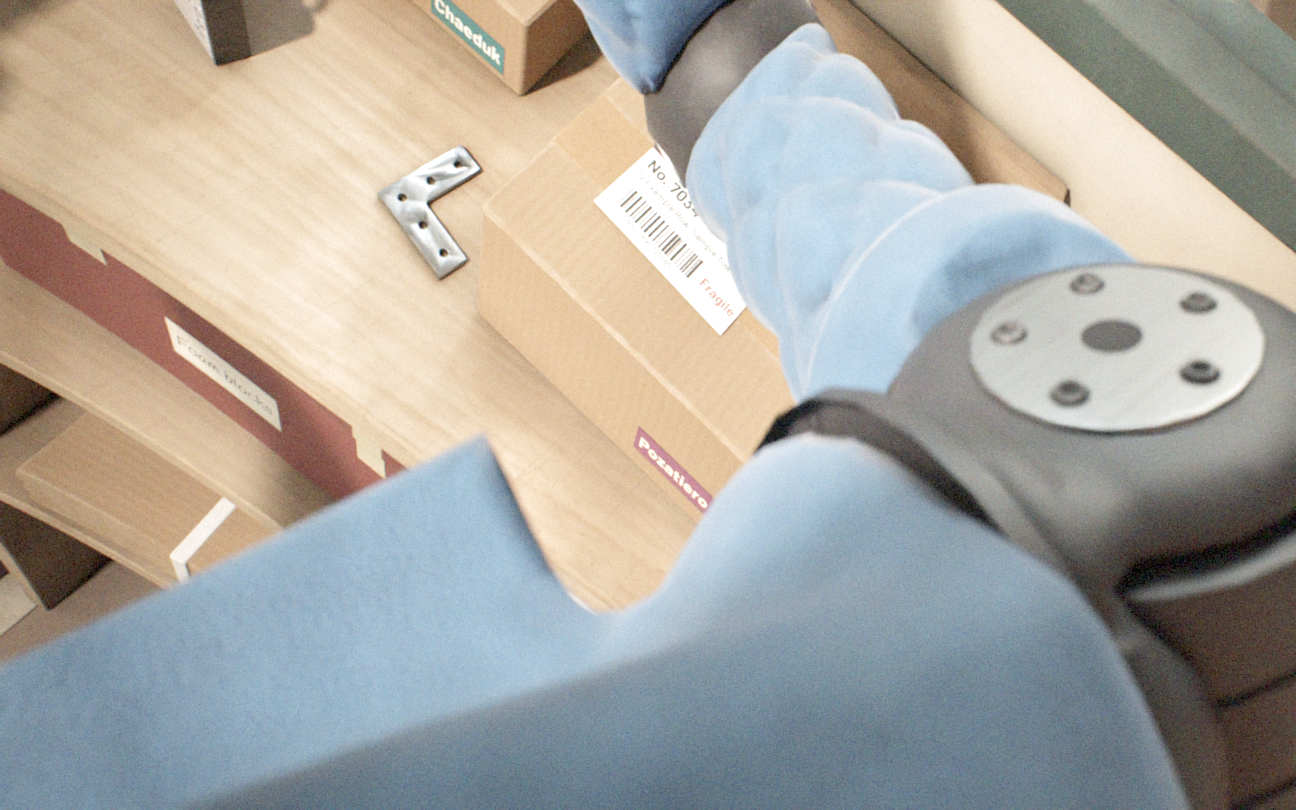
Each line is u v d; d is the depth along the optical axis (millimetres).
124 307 835
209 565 1048
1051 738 134
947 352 224
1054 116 814
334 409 635
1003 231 267
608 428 668
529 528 189
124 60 657
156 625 162
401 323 654
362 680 168
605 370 632
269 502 866
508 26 717
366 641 171
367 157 690
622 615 182
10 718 154
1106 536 177
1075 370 209
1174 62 749
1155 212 826
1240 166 764
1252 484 184
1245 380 200
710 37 456
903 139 347
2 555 1207
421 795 99
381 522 179
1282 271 810
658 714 112
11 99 627
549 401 670
